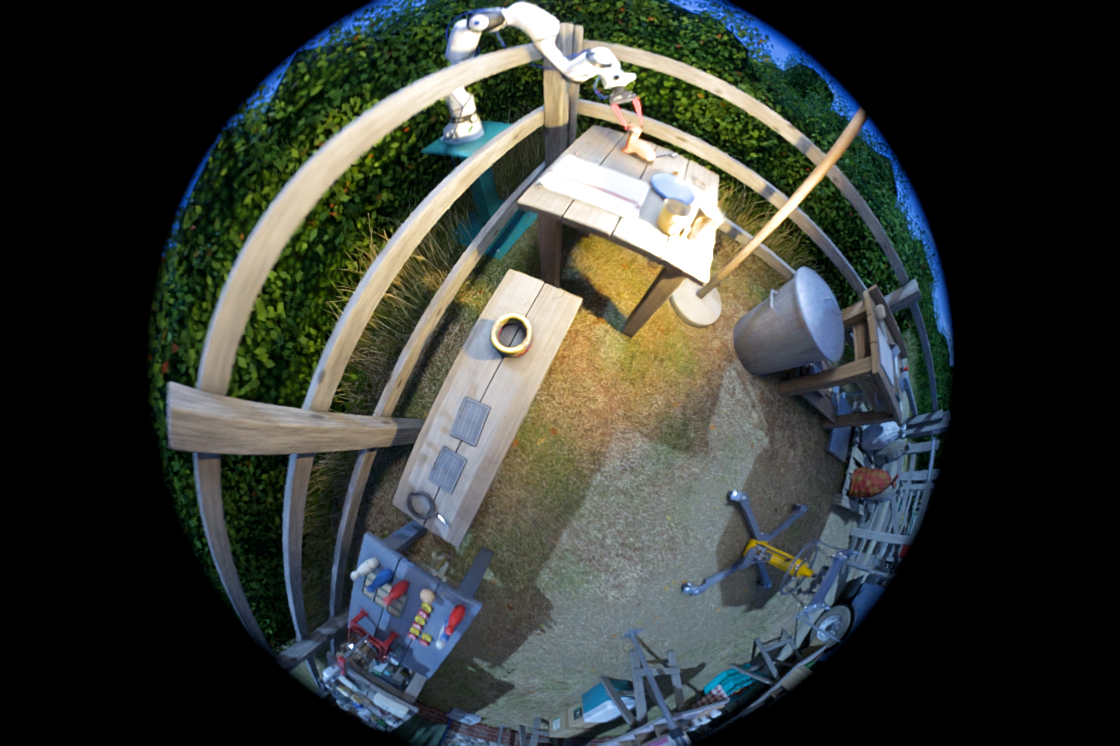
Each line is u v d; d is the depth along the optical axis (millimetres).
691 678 684
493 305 888
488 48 731
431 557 1056
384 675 505
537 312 881
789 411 1225
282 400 733
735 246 1466
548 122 839
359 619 461
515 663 856
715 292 1318
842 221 746
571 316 878
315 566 936
